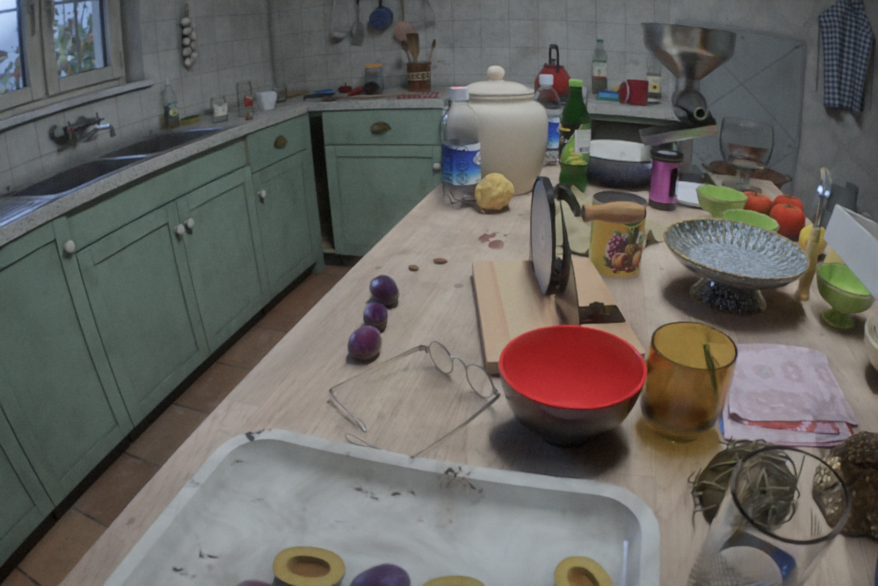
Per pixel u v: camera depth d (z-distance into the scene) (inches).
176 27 87.26
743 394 18.40
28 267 45.95
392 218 106.12
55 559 45.73
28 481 45.17
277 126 90.45
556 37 102.09
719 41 40.17
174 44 87.89
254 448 16.92
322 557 12.89
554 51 103.51
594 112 86.44
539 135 40.73
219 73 102.70
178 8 86.41
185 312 73.07
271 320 95.99
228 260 82.20
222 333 81.68
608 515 14.20
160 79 86.46
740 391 18.48
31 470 45.77
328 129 101.23
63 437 51.21
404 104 94.82
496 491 15.18
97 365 56.54
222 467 15.94
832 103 86.15
